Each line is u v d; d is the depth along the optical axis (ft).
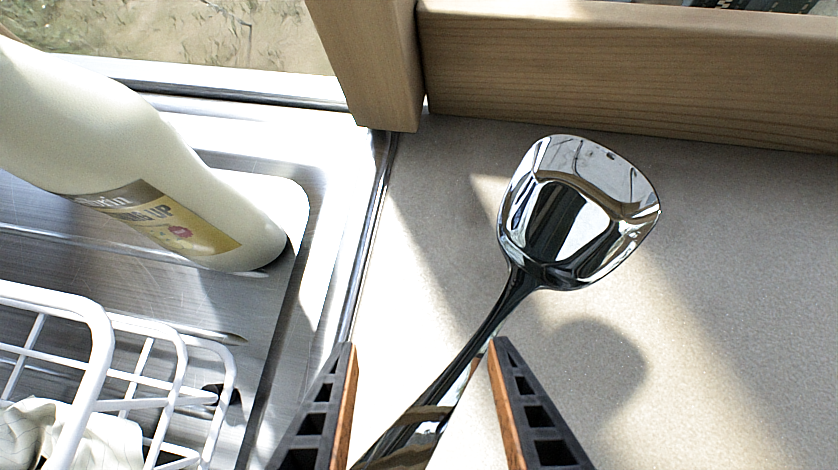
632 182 0.565
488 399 0.791
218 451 0.823
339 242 0.916
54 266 0.995
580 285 0.519
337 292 0.875
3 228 1.035
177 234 0.716
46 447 0.728
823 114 0.767
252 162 1.014
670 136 0.910
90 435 0.736
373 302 0.874
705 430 0.738
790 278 0.805
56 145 0.476
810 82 0.708
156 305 0.936
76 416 0.454
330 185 0.965
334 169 0.977
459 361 0.421
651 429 0.747
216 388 0.791
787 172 0.873
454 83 0.886
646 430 0.747
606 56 0.743
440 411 0.390
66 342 0.929
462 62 0.825
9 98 0.433
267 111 1.045
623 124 0.904
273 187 1.003
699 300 0.809
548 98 0.873
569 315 0.825
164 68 1.092
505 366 0.378
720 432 0.734
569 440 0.308
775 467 0.709
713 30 0.658
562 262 0.551
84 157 0.494
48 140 0.470
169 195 0.612
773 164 0.881
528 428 0.318
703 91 0.774
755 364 0.763
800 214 0.842
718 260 0.830
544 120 0.943
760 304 0.795
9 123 0.447
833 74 0.684
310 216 0.961
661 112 0.847
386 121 0.914
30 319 0.957
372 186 0.947
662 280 0.828
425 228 0.915
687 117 0.845
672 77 0.758
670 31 0.672
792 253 0.819
